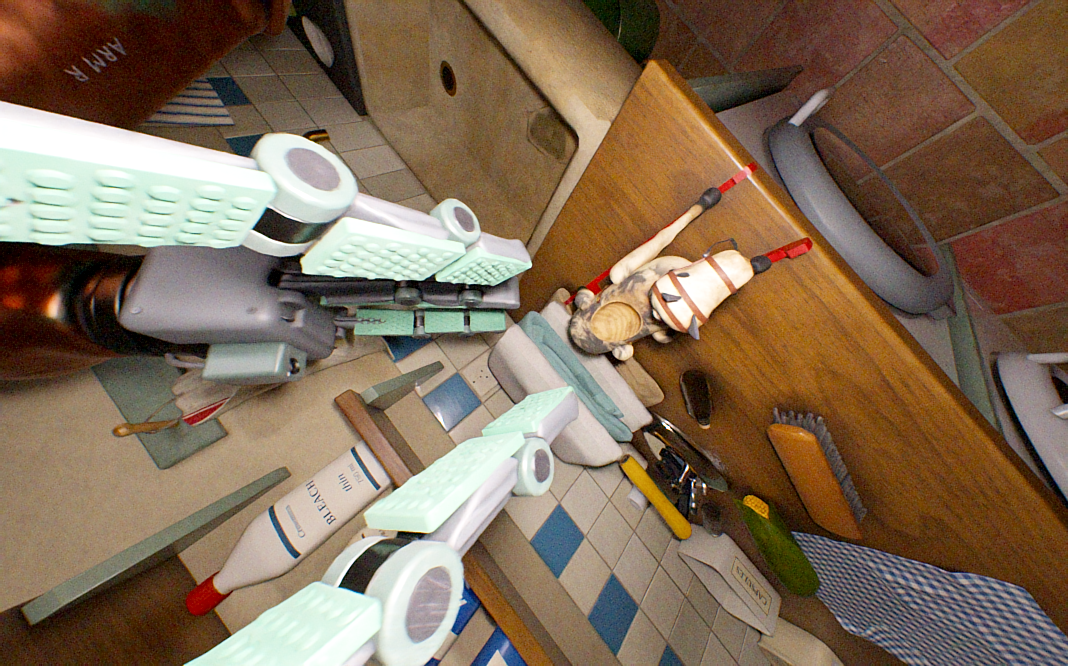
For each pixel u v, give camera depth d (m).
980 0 0.562
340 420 0.567
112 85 0.141
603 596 0.625
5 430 0.411
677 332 0.246
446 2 0.661
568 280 0.522
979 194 0.676
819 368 0.299
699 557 0.595
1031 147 0.604
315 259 0.065
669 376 0.468
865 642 0.475
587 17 0.485
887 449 0.295
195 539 0.421
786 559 0.418
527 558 0.604
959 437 0.249
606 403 0.456
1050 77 0.555
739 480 0.482
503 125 0.739
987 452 0.241
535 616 0.555
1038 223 0.643
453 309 0.261
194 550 0.437
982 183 0.666
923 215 0.751
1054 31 0.531
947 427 0.251
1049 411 0.450
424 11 0.704
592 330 0.278
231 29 0.180
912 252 0.540
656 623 0.647
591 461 0.440
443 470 0.072
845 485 0.334
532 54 0.382
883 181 0.598
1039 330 0.719
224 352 0.161
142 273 0.138
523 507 0.629
